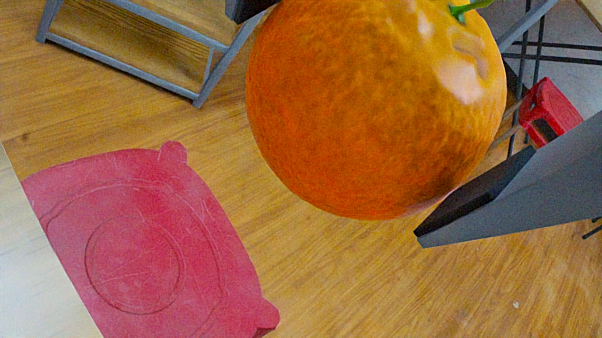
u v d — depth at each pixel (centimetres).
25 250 25.3
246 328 61.3
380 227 157.2
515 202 8.7
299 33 11.2
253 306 63.7
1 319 22.7
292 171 12.2
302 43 11.0
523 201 8.5
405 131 10.6
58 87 119.5
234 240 67.3
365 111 10.6
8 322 22.8
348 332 129.1
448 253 169.2
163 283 58.7
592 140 7.3
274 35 11.8
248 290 64.5
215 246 65.2
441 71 10.4
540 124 275.9
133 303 55.3
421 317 146.3
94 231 57.1
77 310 25.3
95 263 55.2
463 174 12.2
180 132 133.8
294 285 127.9
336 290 134.4
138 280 57.1
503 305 171.4
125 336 52.7
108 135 120.8
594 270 227.8
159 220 62.9
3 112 107.4
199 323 58.5
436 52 10.5
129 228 60.0
